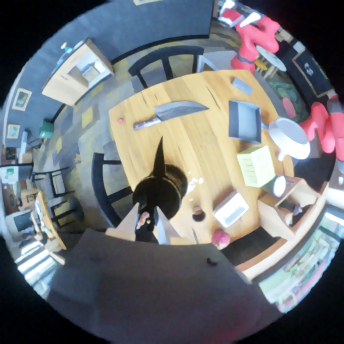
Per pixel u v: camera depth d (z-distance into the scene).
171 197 0.168
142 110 0.370
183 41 0.916
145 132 0.376
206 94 0.341
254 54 0.196
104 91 1.126
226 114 0.341
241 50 0.227
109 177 1.202
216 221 0.377
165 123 0.367
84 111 1.183
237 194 0.314
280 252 0.196
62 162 1.308
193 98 0.348
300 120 0.808
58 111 1.177
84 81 0.901
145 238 0.818
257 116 0.313
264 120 0.322
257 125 0.322
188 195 0.379
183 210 0.385
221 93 0.334
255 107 0.304
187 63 0.984
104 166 1.199
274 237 0.284
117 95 1.113
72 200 1.306
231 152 0.352
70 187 1.316
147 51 1.001
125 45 0.751
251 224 0.363
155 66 1.029
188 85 0.344
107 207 0.456
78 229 1.395
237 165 0.353
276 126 0.226
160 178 0.179
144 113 0.371
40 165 1.496
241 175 0.354
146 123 0.352
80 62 0.581
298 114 0.801
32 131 0.810
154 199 0.153
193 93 0.346
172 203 0.168
